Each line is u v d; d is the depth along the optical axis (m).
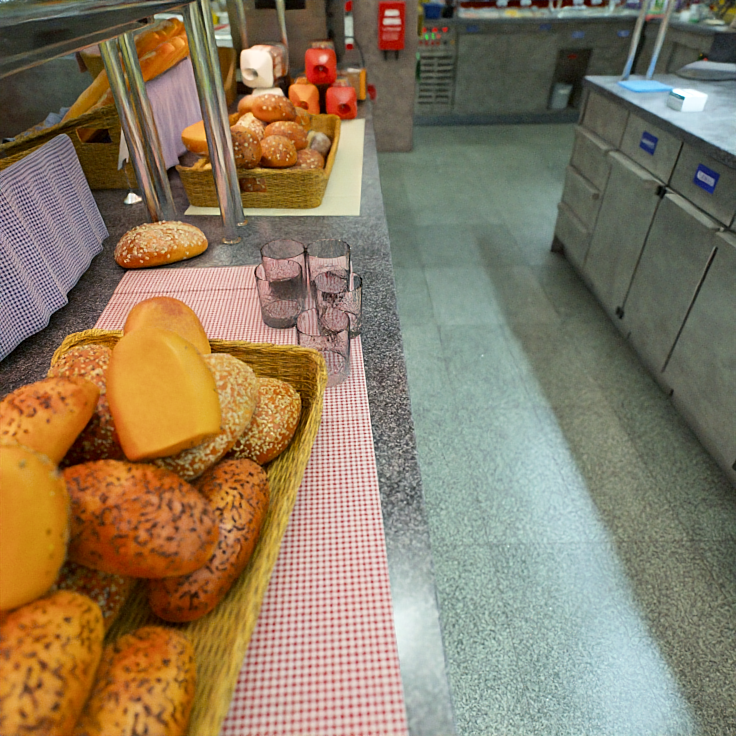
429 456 1.868
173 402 0.494
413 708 0.462
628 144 2.273
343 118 2.085
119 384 0.497
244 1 2.310
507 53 5.072
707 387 1.772
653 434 1.953
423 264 3.039
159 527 0.445
